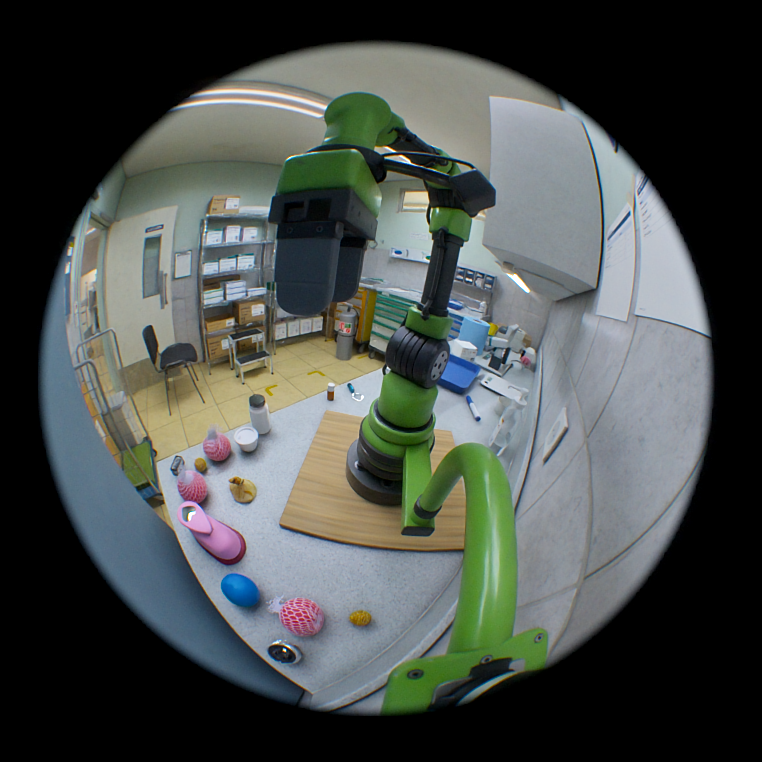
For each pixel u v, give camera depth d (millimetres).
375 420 374
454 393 863
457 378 976
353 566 294
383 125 94
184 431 1433
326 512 374
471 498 99
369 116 82
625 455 88
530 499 285
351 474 421
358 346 3182
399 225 2754
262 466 447
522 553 173
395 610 220
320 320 3356
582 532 93
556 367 632
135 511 167
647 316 85
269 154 1428
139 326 1405
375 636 169
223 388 2064
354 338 2948
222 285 2065
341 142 94
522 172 281
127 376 1413
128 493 175
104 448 147
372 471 397
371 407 403
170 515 250
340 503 398
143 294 1309
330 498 404
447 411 751
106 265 684
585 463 163
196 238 1650
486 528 77
